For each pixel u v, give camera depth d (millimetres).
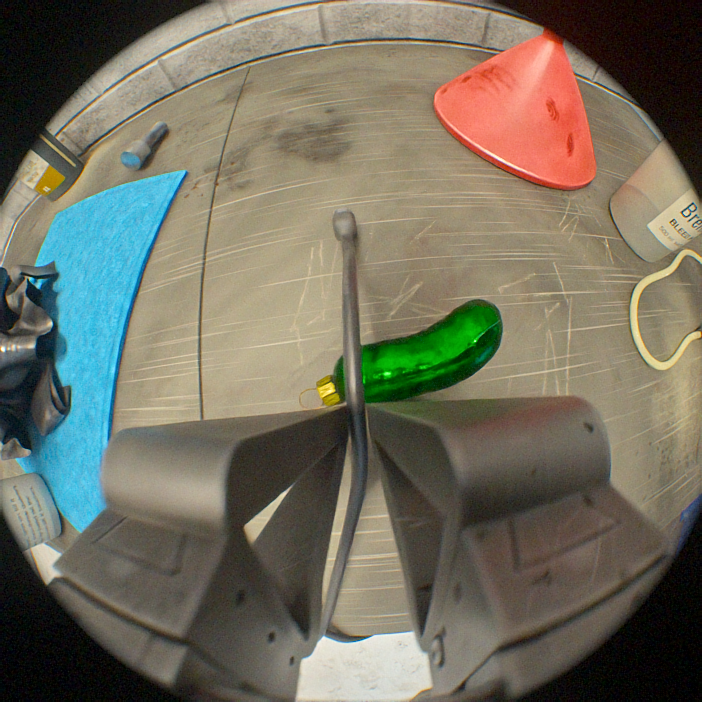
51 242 211
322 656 173
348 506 100
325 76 206
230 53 206
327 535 59
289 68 217
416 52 209
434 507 57
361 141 181
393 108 187
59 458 160
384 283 160
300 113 194
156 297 175
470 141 165
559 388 141
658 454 122
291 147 186
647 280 143
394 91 192
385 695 154
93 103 178
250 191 181
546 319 148
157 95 230
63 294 188
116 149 231
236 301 167
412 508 58
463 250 159
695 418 118
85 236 197
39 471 161
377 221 167
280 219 174
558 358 144
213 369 162
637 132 170
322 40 214
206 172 192
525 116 128
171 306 172
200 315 170
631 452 127
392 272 161
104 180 219
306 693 161
